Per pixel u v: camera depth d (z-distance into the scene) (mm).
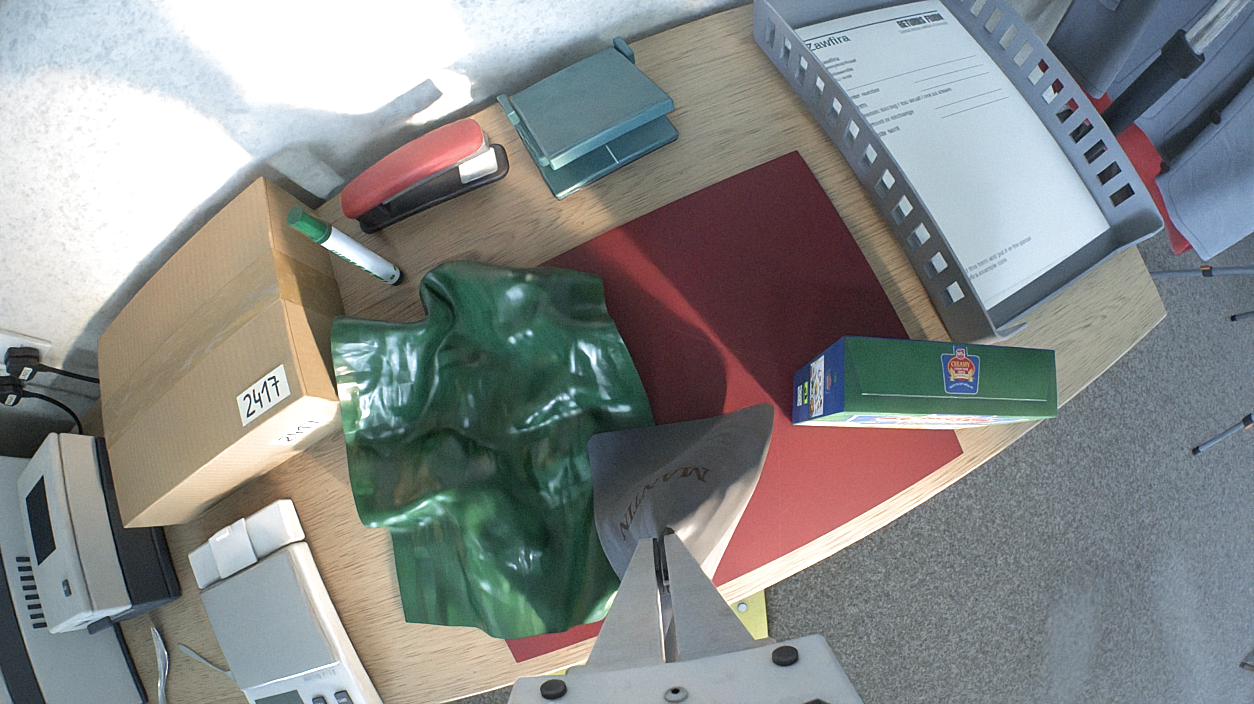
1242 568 810
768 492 352
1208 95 290
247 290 325
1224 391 931
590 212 402
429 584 361
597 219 400
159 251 364
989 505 997
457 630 356
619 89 351
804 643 105
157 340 332
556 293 352
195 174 323
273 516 362
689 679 100
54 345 337
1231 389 926
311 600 347
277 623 339
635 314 383
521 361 376
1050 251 349
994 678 916
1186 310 993
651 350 377
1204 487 898
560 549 355
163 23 191
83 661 295
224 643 340
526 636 335
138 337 337
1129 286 344
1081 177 362
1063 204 355
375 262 363
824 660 97
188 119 273
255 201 340
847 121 349
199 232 344
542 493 363
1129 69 398
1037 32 668
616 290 387
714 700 92
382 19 306
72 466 298
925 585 985
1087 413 998
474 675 349
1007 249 354
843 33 401
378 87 367
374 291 411
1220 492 882
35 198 204
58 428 444
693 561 188
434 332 355
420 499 338
